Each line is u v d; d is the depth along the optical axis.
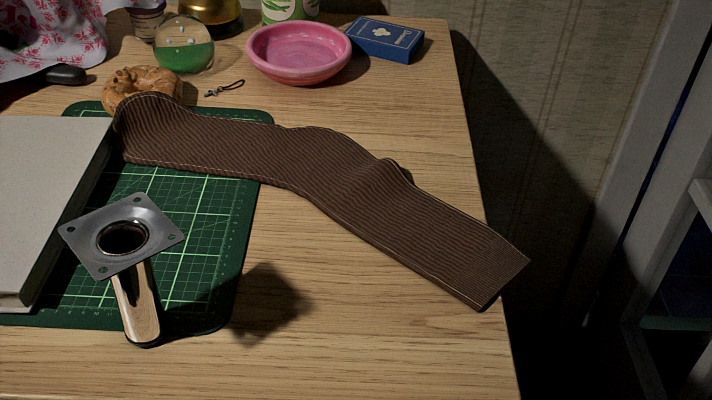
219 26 0.824
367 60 0.807
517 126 1.048
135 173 0.619
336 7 0.921
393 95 0.749
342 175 0.627
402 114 0.720
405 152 0.668
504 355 0.485
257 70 0.777
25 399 0.442
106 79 0.746
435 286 0.533
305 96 0.739
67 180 0.564
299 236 0.569
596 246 1.198
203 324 0.490
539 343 1.416
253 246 0.557
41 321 0.485
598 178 1.115
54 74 0.721
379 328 0.498
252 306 0.508
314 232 0.574
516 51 0.961
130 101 0.652
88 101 0.707
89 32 0.758
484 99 1.016
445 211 0.595
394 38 0.813
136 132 0.650
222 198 0.598
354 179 0.615
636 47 0.954
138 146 0.642
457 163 0.658
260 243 0.560
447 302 0.521
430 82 0.775
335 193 0.605
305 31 0.816
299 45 0.810
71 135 0.614
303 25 0.812
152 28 0.803
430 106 0.735
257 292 0.519
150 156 0.632
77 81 0.725
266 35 0.798
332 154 0.652
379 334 0.494
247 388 0.454
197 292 0.513
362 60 0.807
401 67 0.798
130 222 0.432
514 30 0.939
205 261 0.538
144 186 0.606
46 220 0.526
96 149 0.599
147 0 0.780
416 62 0.809
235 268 0.534
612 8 0.915
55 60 0.767
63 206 0.539
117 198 0.591
